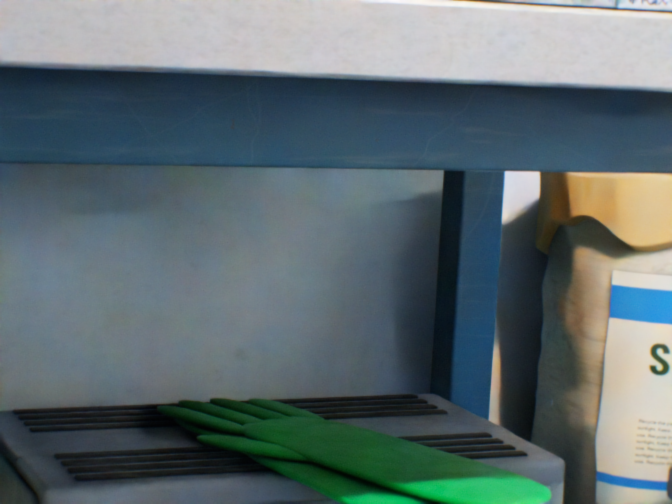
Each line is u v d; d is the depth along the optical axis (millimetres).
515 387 1592
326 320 1509
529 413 1601
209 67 771
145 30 757
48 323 1414
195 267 1455
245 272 1473
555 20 834
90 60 750
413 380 1550
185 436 1251
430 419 1344
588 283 1422
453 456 1176
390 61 804
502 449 1260
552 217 1448
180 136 818
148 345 1450
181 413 1270
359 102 850
